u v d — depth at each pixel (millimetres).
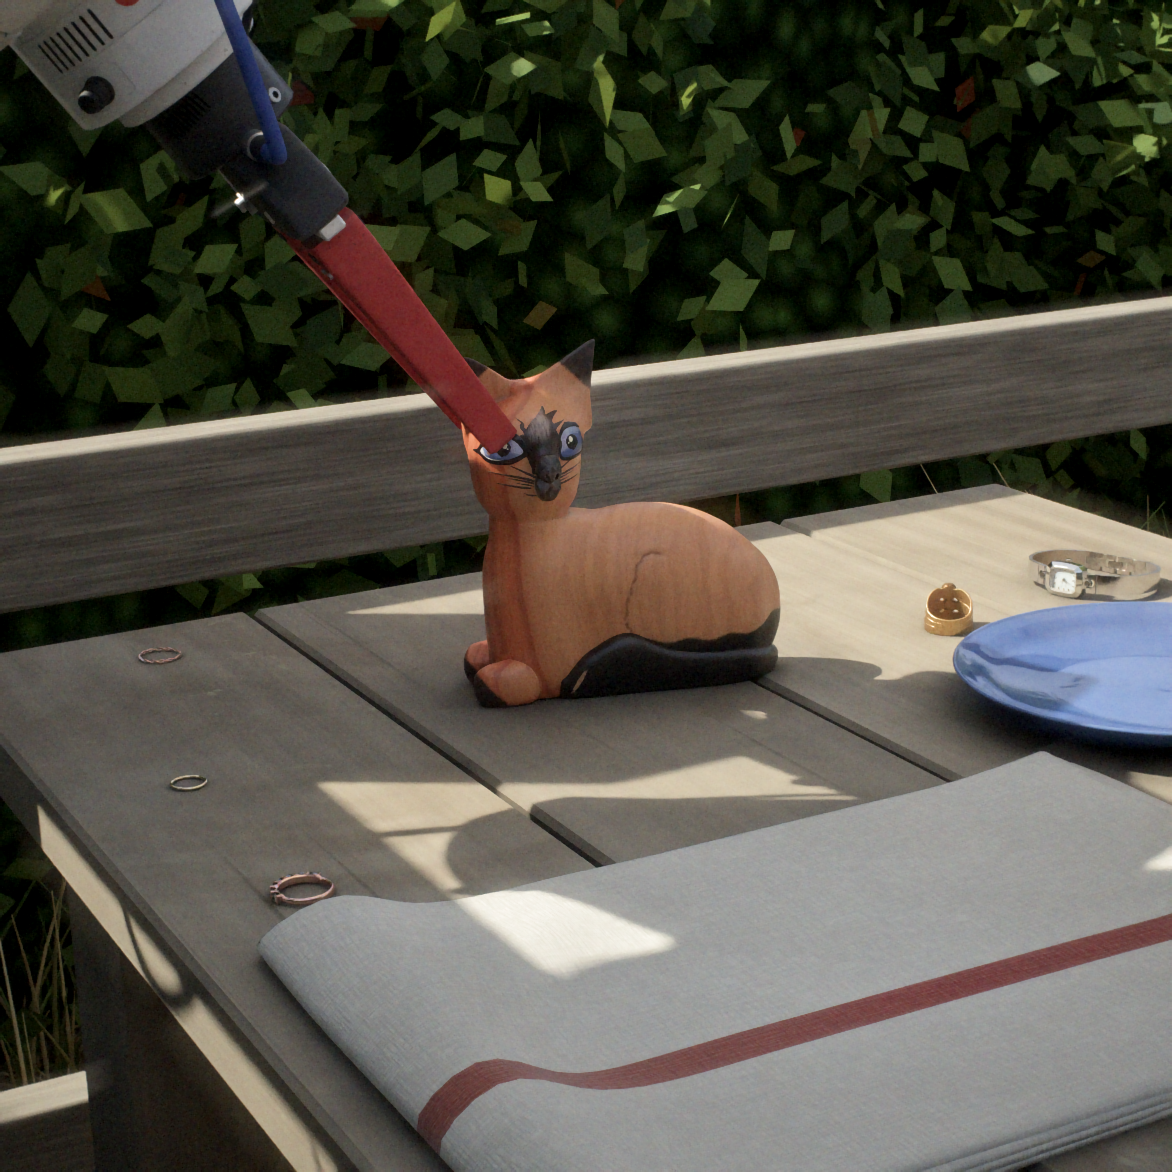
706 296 2384
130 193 2033
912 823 794
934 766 867
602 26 2037
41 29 798
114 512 1253
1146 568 1094
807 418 1458
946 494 1266
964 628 1018
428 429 1332
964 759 870
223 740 916
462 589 1113
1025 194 2596
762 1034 648
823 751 884
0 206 1938
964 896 735
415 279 2008
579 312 2339
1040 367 1539
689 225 2081
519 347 2317
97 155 2008
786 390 1445
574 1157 550
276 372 2190
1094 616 991
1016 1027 646
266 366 2179
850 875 753
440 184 1998
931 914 722
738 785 852
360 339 2039
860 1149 581
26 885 2015
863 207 2351
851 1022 654
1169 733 838
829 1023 653
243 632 1056
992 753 876
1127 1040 633
